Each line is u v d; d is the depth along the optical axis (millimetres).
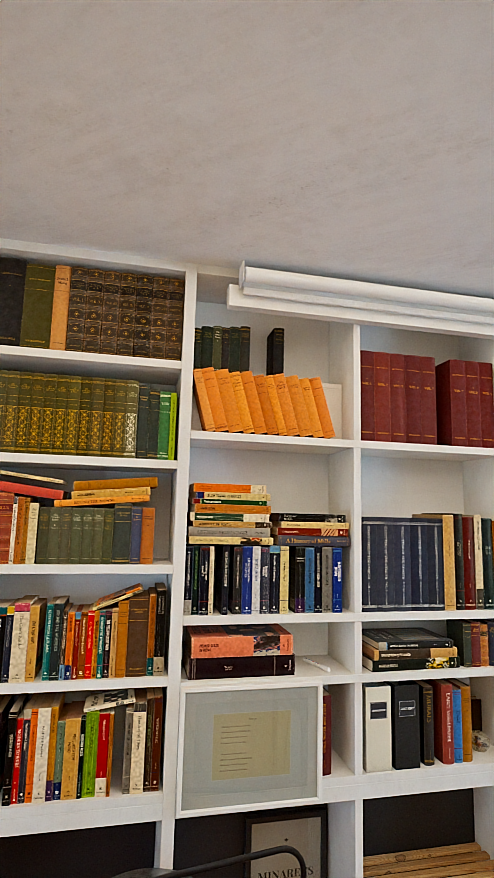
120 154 1136
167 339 1597
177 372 1620
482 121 1015
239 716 1466
